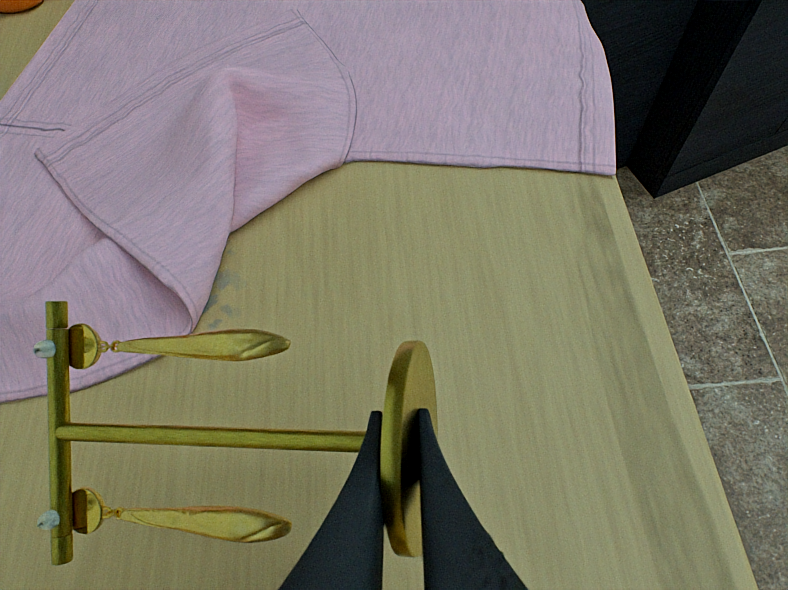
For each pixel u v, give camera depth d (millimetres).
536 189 313
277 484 248
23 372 275
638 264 286
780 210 1294
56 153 345
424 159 326
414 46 372
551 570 223
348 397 264
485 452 247
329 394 266
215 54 378
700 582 217
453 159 323
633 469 239
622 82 1111
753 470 1034
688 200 1327
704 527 226
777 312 1176
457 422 255
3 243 320
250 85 327
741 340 1154
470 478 243
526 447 247
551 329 273
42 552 242
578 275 285
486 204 311
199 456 257
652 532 227
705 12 997
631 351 264
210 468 254
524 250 295
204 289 280
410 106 346
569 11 380
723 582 217
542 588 221
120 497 251
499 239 300
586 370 261
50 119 367
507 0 386
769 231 1270
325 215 317
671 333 1173
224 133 306
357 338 279
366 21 388
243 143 336
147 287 288
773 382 1107
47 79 386
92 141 348
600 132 323
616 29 982
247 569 233
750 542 979
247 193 309
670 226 1297
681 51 1084
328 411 262
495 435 250
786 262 1230
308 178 317
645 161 1314
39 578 238
